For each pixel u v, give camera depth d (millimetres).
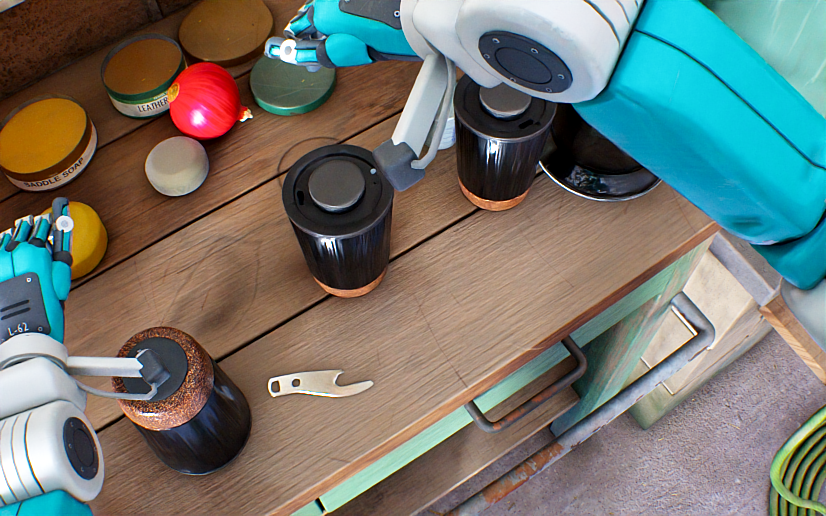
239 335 668
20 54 797
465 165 679
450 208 729
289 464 610
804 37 775
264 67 809
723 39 271
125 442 619
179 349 521
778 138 282
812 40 773
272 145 771
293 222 583
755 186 281
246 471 607
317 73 802
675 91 264
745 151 275
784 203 286
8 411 407
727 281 1030
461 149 666
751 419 1509
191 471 590
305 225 578
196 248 712
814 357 1045
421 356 655
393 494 1217
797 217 289
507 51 264
